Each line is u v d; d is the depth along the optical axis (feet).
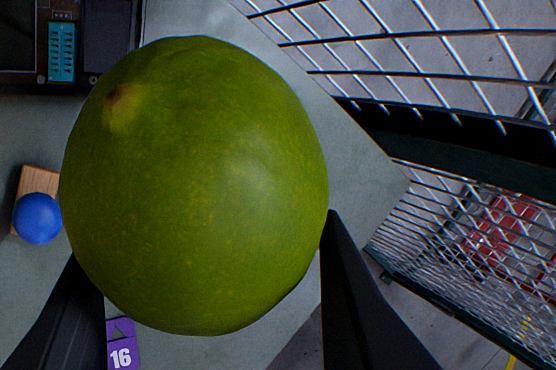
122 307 0.293
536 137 0.912
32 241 0.821
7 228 1.001
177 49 0.214
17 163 0.922
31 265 1.064
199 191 0.206
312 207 0.237
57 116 0.881
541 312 5.906
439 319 5.514
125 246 0.237
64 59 0.763
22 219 0.789
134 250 0.235
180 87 0.204
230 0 3.058
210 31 0.829
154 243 0.225
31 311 1.137
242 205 0.210
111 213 0.230
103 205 0.232
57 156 0.929
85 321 0.358
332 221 0.287
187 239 0.219
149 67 0.215
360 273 0.256
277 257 0.237
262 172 0.205
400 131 1.328
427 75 0.994
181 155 0.202
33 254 1.049
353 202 1.116
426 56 3.492
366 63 3.477
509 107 3.887
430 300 4.325
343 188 1.088
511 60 0.728
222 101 0.198
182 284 0.240
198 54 0.208
